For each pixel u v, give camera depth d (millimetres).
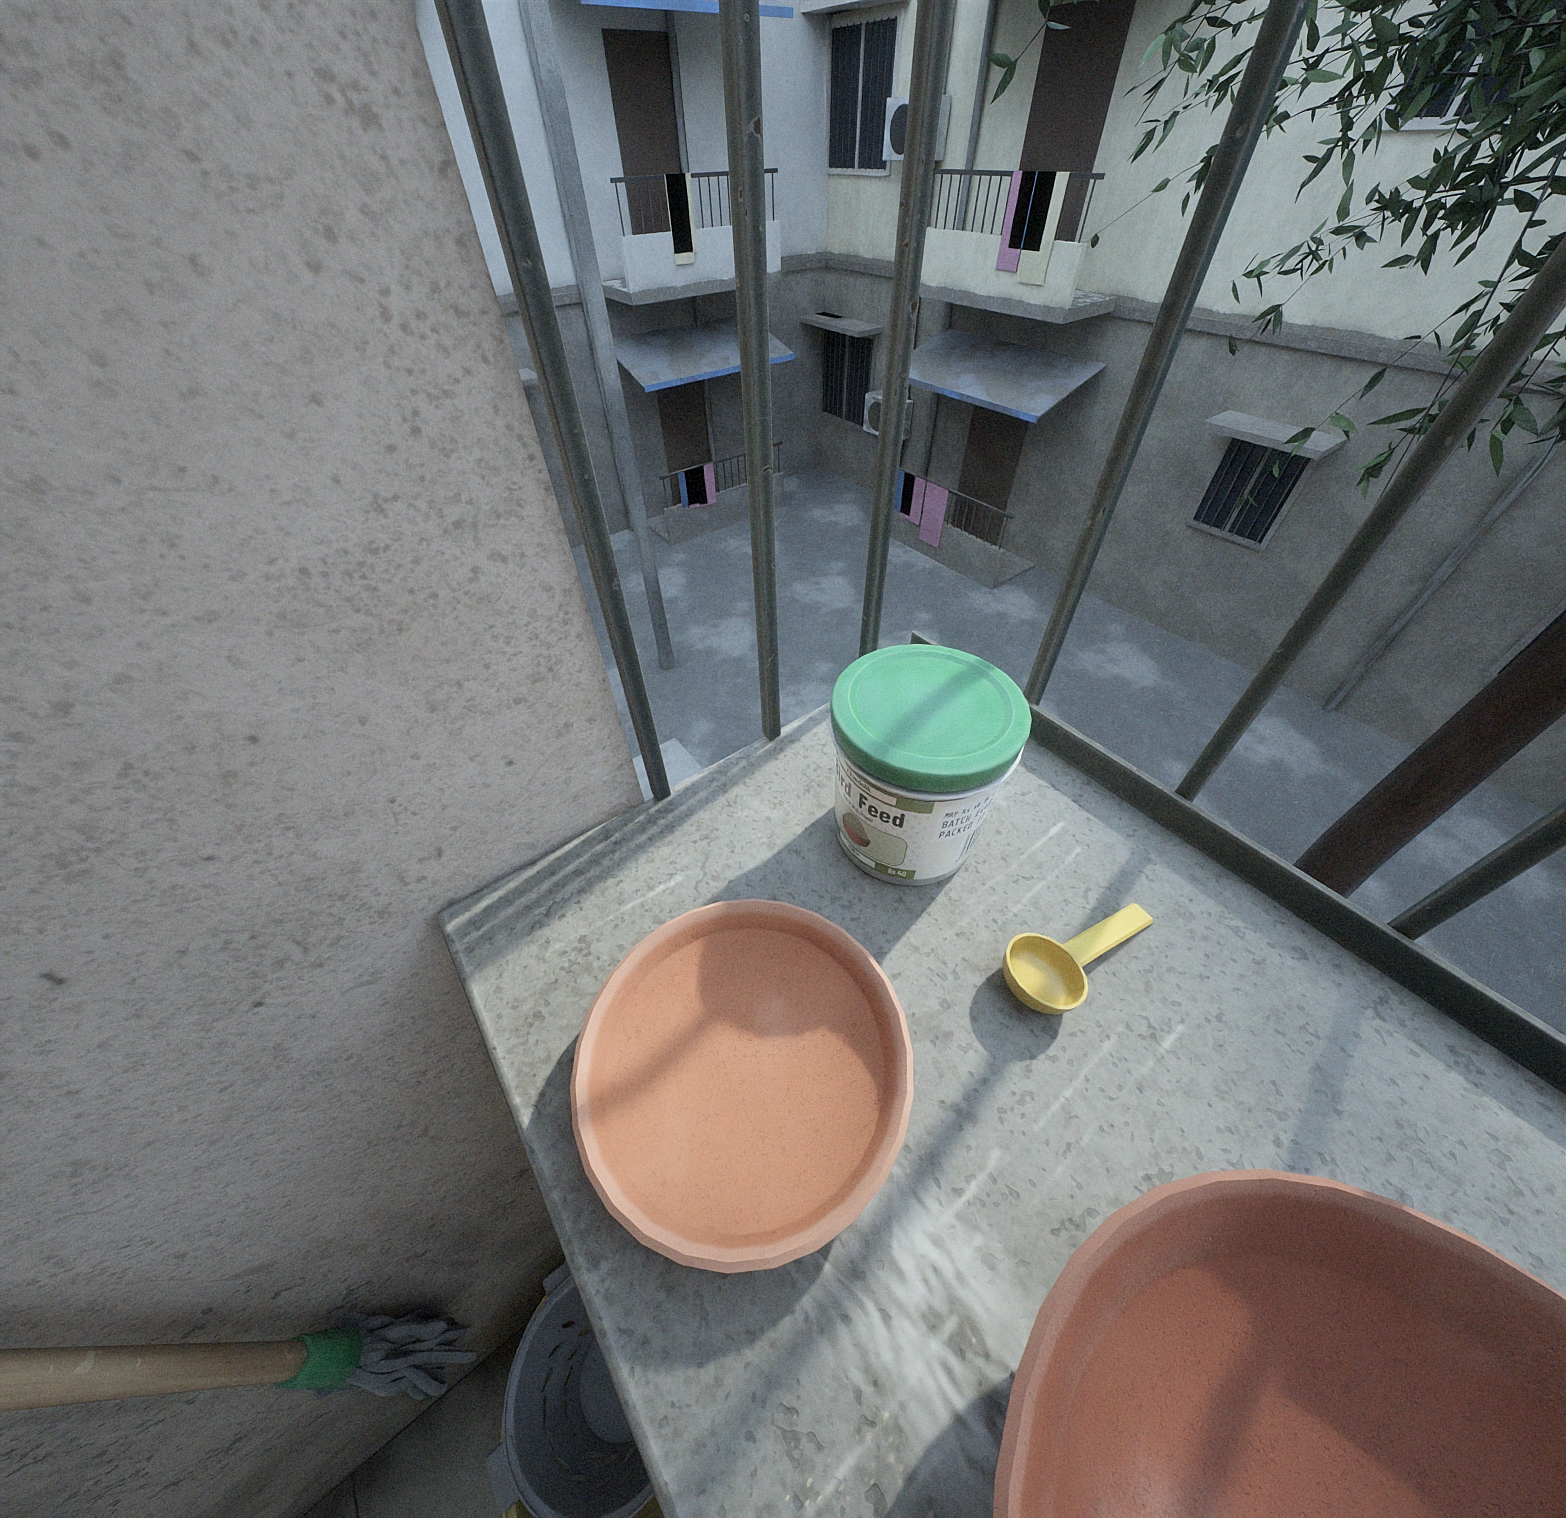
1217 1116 258
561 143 3939
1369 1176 243
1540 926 4656
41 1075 259
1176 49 1984
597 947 317
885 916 327
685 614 7892
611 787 370
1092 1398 182
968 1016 289
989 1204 239
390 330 191
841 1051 271
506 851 348
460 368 207
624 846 362
